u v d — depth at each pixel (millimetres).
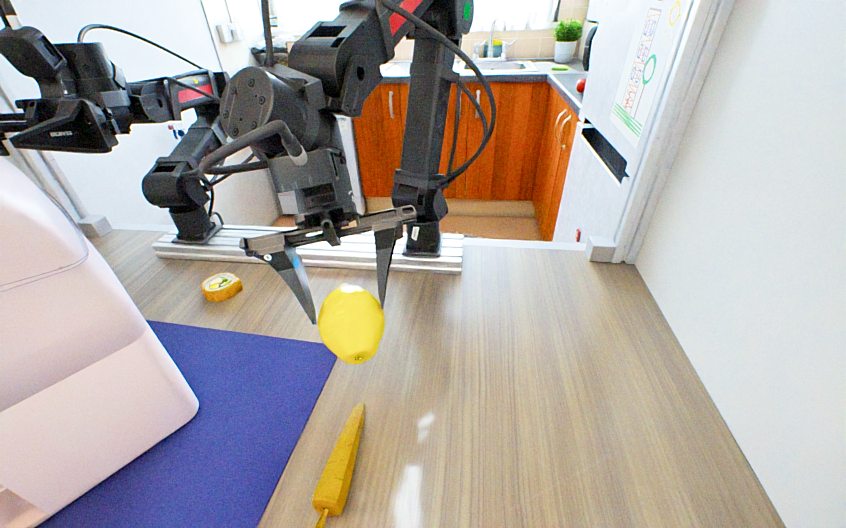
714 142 465
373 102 2173
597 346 515
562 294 607
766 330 369
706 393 450
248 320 581
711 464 382
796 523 325
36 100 438
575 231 1213
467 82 2029
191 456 404
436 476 381
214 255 714
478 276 654
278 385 476
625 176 942
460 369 491
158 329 566
